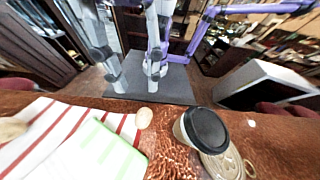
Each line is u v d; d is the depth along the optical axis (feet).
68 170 0.357
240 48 4.393
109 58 0.220
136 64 1.413
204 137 0.293
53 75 3.571
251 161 0.533
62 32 3.568
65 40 3.943
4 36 2.322
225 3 9.982
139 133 0.545
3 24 2.275
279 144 0.635
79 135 0.447
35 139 0.454
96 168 0.386
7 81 1.704
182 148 0.527
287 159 0.572
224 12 0.710
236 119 0.730
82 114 0.572
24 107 0.553
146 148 0.500
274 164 0.541
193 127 0.304
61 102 0.610
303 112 2.371
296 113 2.386
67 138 0.477
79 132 0.457
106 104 0.650
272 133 0.689
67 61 4.356
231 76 4.292
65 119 0.538
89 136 0.448
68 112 0.568
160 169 0.448
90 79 4.694
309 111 2.427
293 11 0.639
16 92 0.612
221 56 4.944
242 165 0.485
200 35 0.896
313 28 10.762
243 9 0.678
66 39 3.898
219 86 4.910
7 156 0.400
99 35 0.184
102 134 0.458
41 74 3.183
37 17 4.729
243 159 0.522
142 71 1.309
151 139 0.535
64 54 3.970
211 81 6.244
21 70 2.841
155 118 0.631
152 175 0.429
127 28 2.481
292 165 0.552
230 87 3.973
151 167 0.448
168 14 0.711
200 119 0.334
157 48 0.200
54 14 3.179
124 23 2.328
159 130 0.578
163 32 0.773
